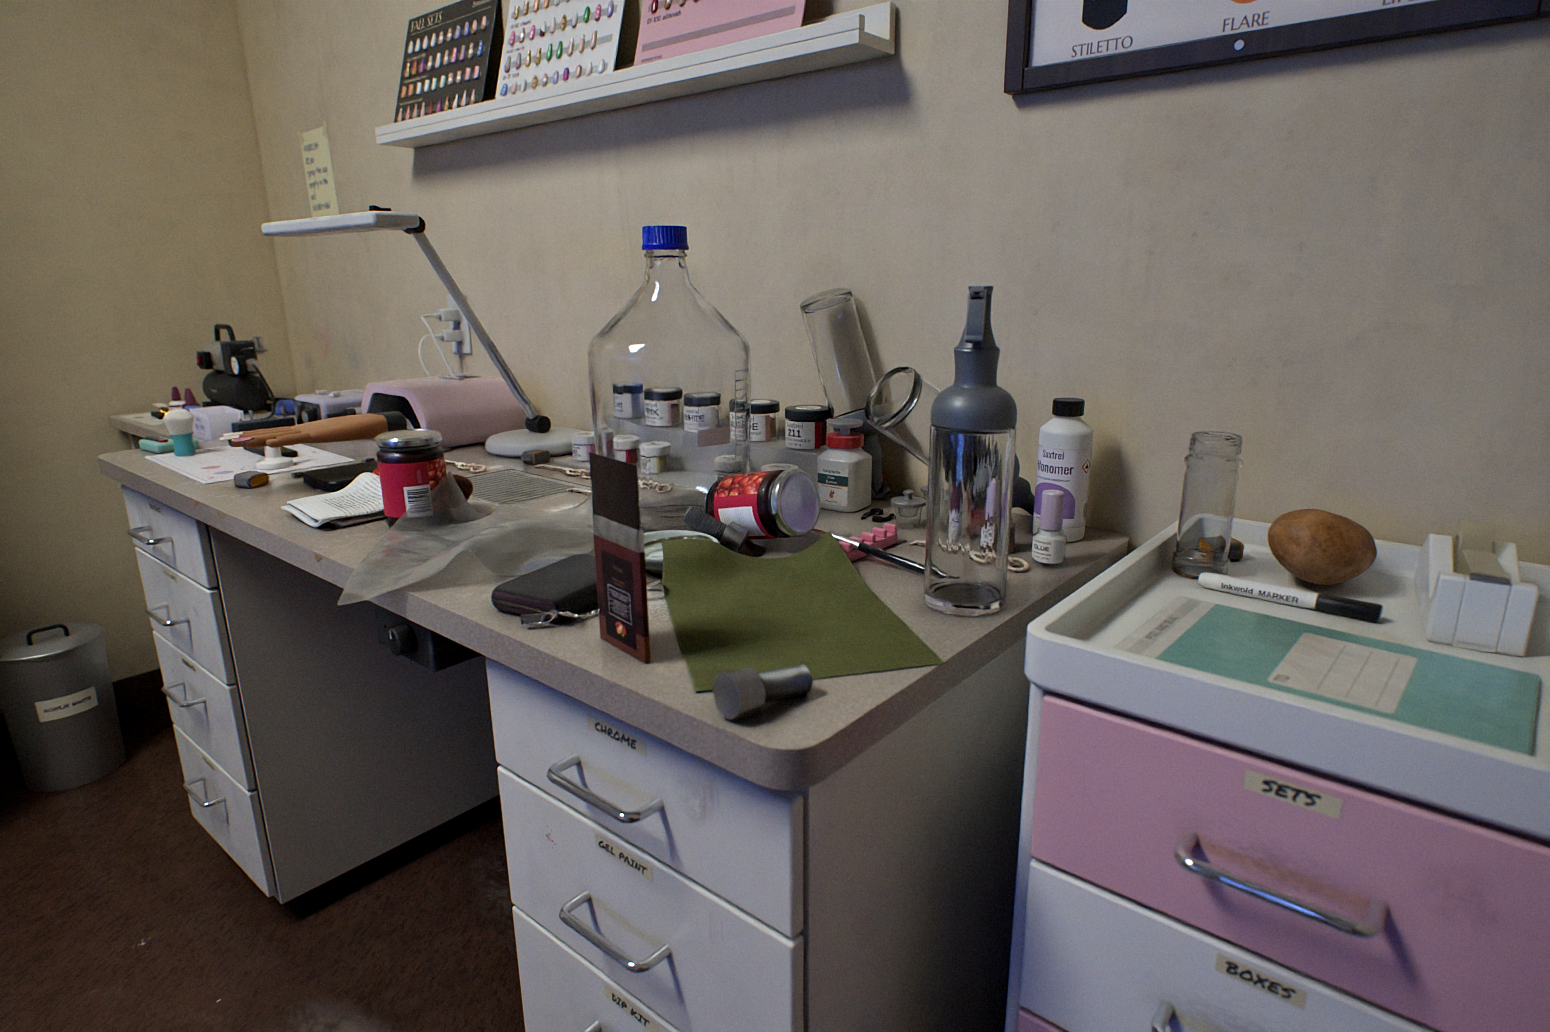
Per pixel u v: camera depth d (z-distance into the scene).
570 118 1.404
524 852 0.805
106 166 1.935
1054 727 0.596
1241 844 0.531
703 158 1.242
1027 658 0.603
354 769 1.480
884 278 1.093
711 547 0.833
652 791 0.653
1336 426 0.815
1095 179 0.907
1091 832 0.595
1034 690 0.616
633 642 0.648
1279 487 0.857
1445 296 0.744
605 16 1.262
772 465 1.107
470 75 1.481
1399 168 0.746
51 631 1.829
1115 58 0.852
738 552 0.895
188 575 1.313
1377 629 0.660
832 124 1.095
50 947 1.401
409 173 1.743
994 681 0.771
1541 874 0.437
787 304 1.200
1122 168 0.888
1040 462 0.923
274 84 2.033
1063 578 0.817
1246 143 0.814
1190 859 0.522
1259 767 0.514
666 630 0.703
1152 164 0.869
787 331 1.210
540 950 0.826
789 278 1.189
